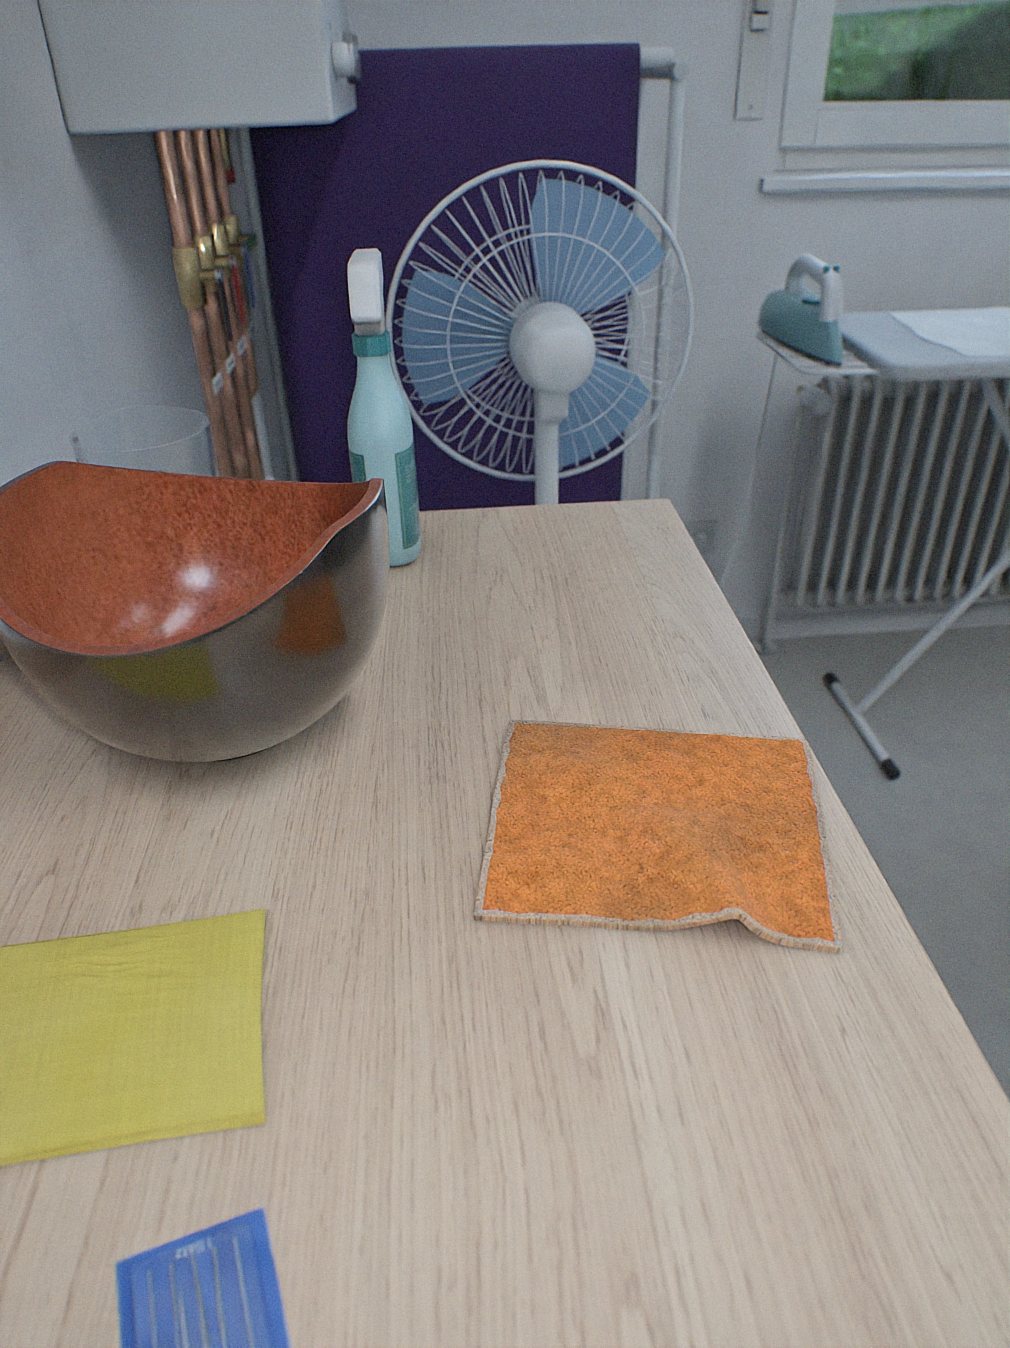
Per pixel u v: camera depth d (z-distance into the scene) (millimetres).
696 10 1716
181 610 723
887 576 2351
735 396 2127
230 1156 405
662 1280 359
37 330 919
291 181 1467
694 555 887
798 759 620
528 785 604
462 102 1426
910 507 2216
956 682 2283
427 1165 400
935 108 1932
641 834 558
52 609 645
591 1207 383
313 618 538
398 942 504
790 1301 351
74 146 1039
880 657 2386
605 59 1414
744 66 1764
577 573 861
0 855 566
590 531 937
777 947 495
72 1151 406
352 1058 445
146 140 1312
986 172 1911
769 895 520
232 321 1381
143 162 1293
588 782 599
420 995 475
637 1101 423
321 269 1541
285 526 720
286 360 1617
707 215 1913
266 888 539
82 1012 466
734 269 1975
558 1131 412
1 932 515
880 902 519
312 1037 455
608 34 1727
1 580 585
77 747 656
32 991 478
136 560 705
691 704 683
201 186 1283
